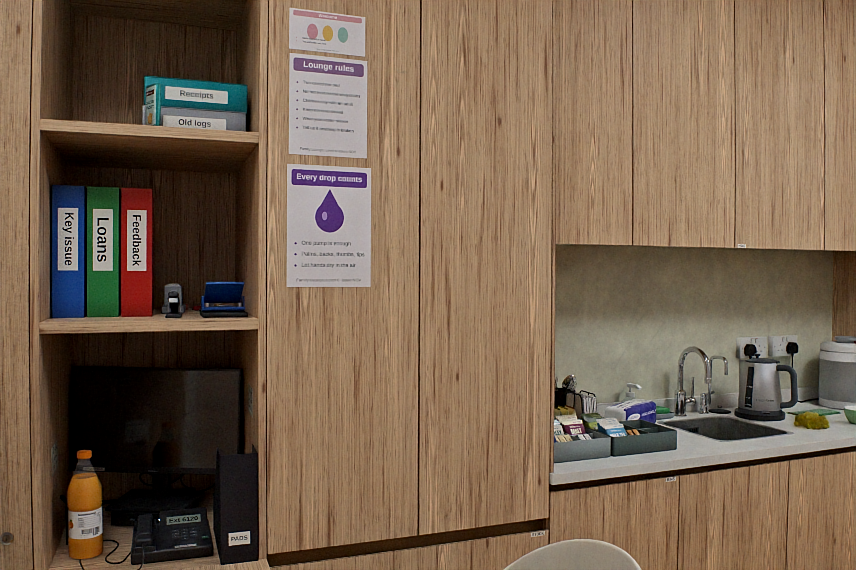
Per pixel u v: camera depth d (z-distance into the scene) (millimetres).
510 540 1924
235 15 2068
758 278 2969
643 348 2763
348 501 1763
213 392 1956
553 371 1964
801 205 2625
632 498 2063
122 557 1679
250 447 1838
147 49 2115
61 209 1668
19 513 1504
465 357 1870
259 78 1678
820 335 3102
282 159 1696
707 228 2467
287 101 1699
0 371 1489
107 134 1570
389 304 1795
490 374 1896
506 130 1905
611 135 2323
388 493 1799
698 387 2862
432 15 1827
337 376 1750
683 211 2429
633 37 2350
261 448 1687
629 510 2060
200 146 1727
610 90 2320
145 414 1957
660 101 2391
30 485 1511
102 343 2082
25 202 1503
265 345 1688
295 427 1714
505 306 1909
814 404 2979
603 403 2697
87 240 1693
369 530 1783
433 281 1836
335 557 1789
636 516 2069
